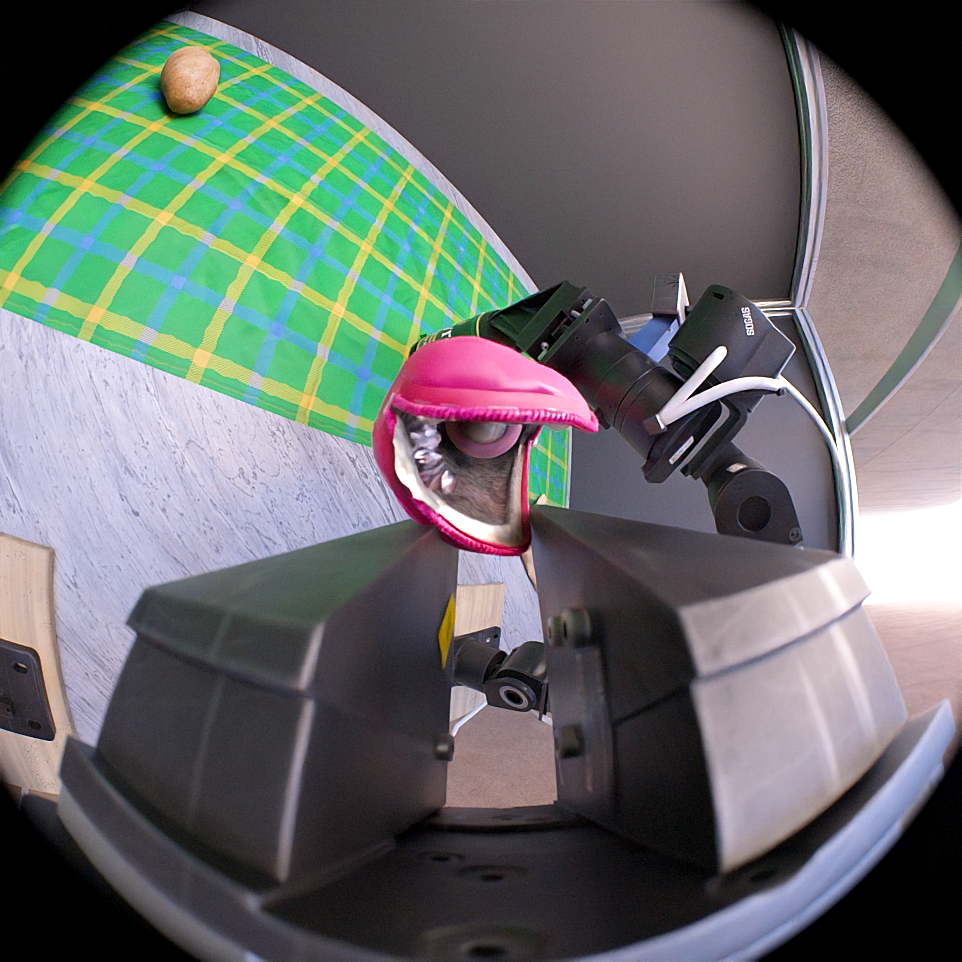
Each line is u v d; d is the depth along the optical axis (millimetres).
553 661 63
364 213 296
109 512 125
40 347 63
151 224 112
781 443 484
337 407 290
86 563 105
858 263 289
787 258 353
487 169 400
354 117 248
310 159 219
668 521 629
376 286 322
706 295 143
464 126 310
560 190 424
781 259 365
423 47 153
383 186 314
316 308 263
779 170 185
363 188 288
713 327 138
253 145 158
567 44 130
